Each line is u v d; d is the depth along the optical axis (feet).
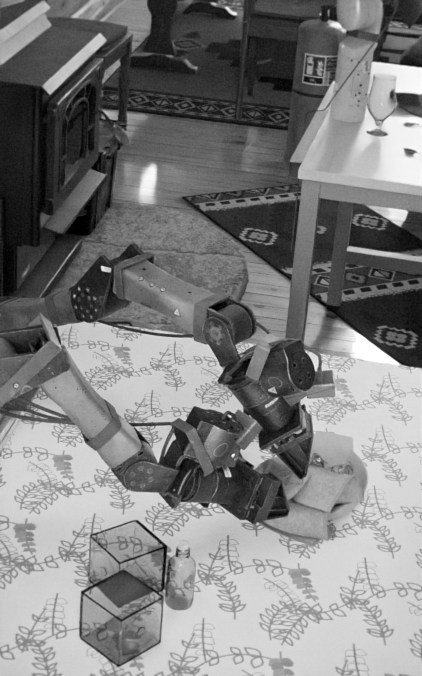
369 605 6.232
